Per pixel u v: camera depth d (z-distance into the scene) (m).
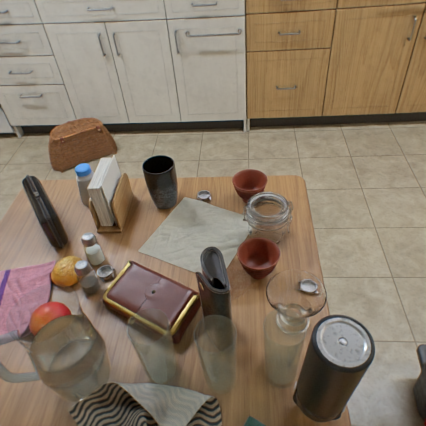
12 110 2.629
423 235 1.910
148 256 0.926
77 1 2.161
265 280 0.855
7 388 0.718
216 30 2.226
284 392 0.682
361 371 0.457
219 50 2.300
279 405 0.667
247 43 2.277
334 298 1.680
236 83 2.430
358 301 1.663
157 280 0.813
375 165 2.330
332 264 1.813
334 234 1.948
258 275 0.820
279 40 2.259
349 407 1.363
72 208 1.068
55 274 0.866
